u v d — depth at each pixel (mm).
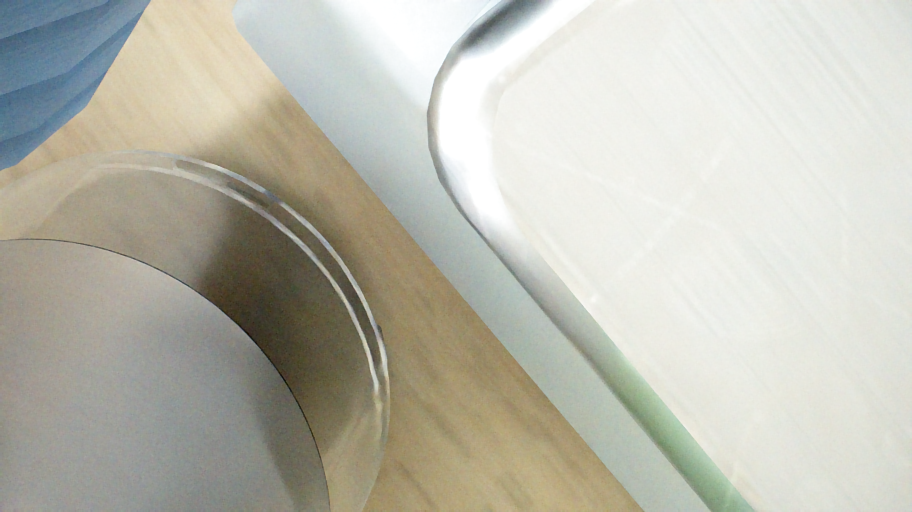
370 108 236
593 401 252
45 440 206
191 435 225
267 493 234
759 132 198
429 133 206
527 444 304
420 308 301
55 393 215
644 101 198
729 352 204
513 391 302
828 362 203
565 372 253
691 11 195
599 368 207
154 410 223
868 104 196
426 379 303
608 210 201
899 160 196
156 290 245
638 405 207
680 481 245
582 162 200
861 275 200
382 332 302
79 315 232
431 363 303
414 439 306
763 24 195
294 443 247
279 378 251
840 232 199
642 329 204
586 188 201
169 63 295
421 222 257
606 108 199
